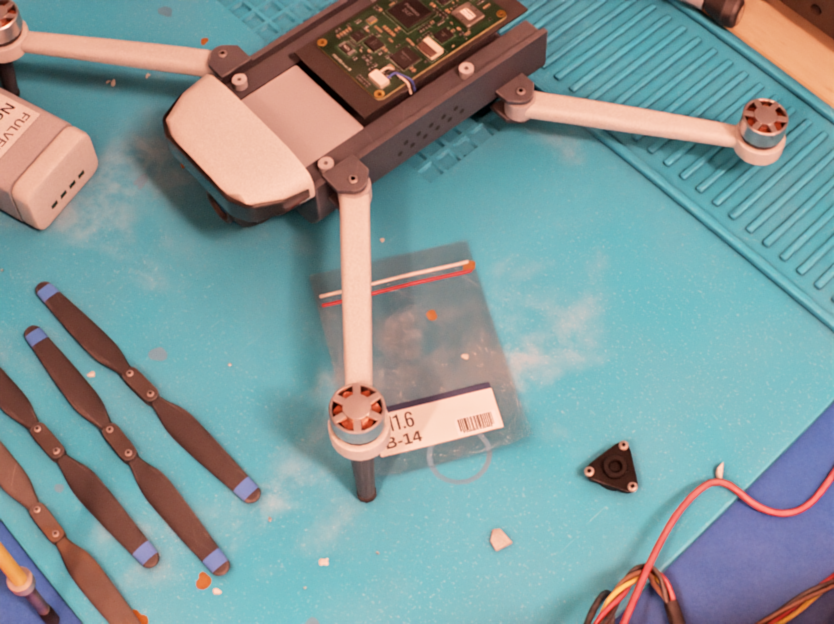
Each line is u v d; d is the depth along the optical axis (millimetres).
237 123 477
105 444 472
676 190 519
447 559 448
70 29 574
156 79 557
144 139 541
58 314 496
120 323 497
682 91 549
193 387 483
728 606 440
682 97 545
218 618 439
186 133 479
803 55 565
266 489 462
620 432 471
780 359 484
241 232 517
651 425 472
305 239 515
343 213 472
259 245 514
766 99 502
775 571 446
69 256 513
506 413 476
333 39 507
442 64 501
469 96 505
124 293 504
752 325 492
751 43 569
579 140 536
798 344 487
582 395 479
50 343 491
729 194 520
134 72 560
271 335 493
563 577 444
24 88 557
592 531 452
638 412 475
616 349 488
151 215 522
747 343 488
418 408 475
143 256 512
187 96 487
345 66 500
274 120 497
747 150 503
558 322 494
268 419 476
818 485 462
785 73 553
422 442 468
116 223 520
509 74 514
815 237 511
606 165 530
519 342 490
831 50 566
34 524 457
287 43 515
